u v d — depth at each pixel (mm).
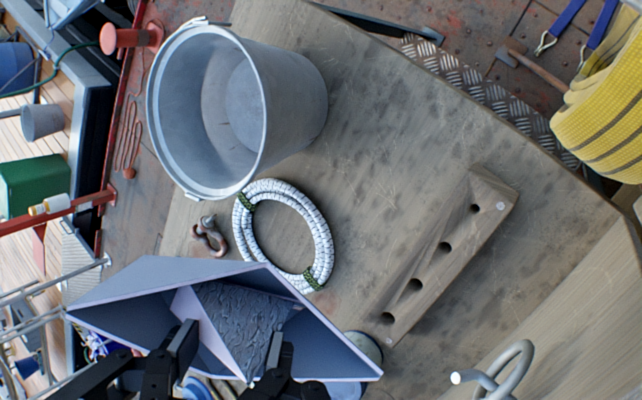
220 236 781
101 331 205
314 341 297
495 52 1208
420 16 1298
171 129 568
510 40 1166
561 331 373
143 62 2064
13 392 3888
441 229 506
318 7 572
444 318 593
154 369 181
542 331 426
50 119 2645
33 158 2736
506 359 361
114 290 207
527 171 478
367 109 568
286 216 697
